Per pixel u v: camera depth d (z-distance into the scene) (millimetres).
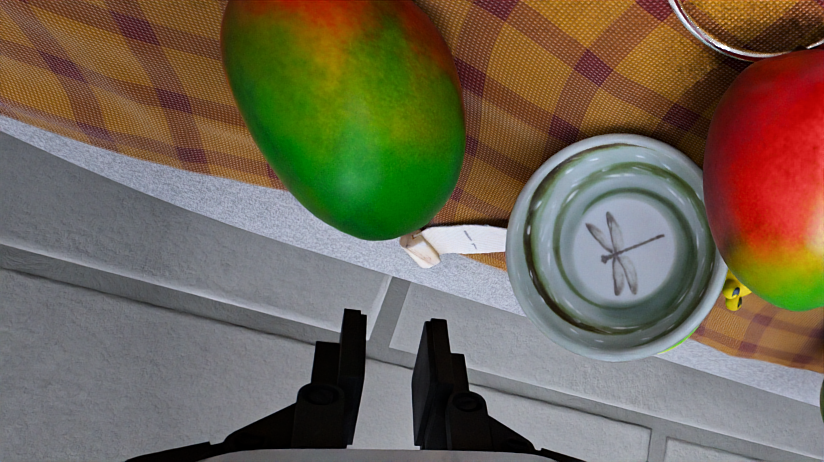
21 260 392
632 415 556
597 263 296
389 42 204
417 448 461
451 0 236
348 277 480
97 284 406
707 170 234
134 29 260
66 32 262
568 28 244
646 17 236
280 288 455
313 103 194
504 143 301
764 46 245
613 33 244
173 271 427
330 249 395
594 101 274
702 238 288
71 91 293
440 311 506
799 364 482
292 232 382
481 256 386
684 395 588
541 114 283
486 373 507
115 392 391
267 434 184
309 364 447
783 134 209
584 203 297
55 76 286
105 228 417
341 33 196
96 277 407
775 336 447
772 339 451
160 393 401
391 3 210
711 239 284
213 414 410
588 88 269
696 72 258
